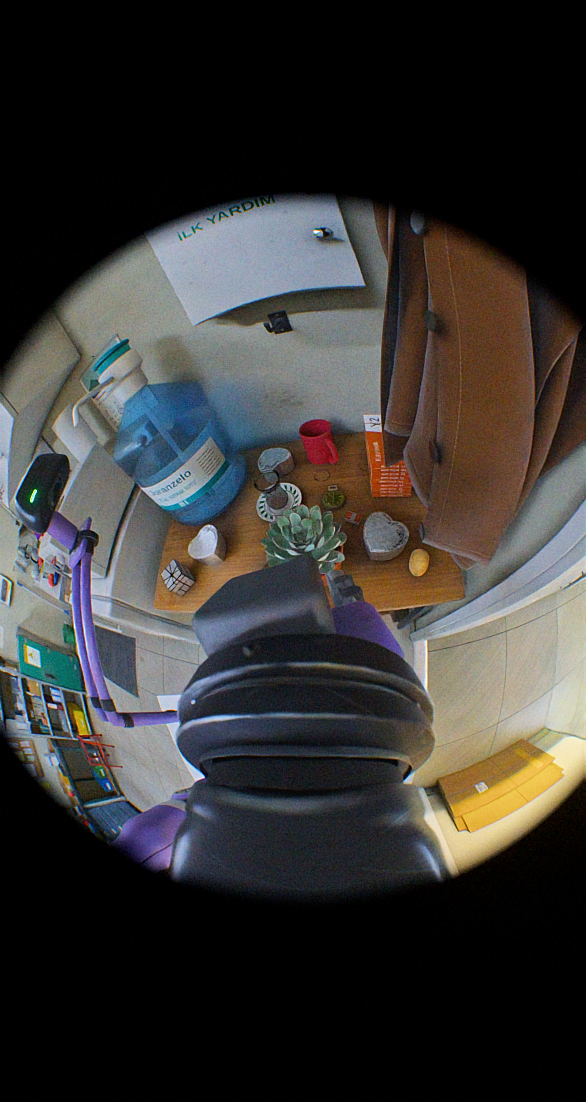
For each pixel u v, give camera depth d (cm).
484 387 7.4
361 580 46.4
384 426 23.4
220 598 5.7
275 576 6.4
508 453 9.9
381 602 43.8
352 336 35.7
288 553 38.5
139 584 61.4
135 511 61.3
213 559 52.5
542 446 8.6
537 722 43.9
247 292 16.5
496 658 84.1
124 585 54.6
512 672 75.7
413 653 100.2
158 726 102.7
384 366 16.1
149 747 92.8
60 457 9.9
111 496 52.9
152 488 43.2
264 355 41.3
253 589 5.7
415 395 16.4
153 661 125.6
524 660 75.1
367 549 44.7
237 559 54.5
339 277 13.7
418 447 17.4
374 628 6.3
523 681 68.9
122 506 58.4
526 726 48.5
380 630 6.2
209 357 38.8
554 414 5.3
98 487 46.5
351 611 7.7
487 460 11.4
